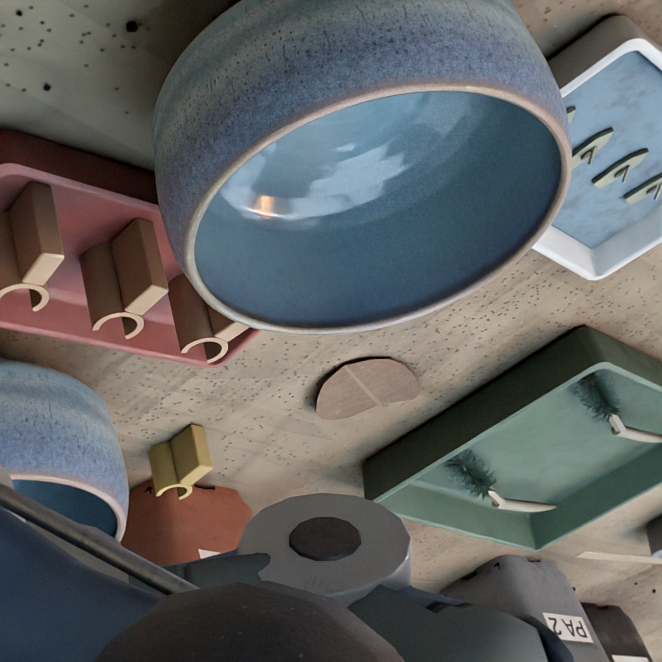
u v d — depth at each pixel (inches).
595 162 20.79
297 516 8.00
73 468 19.66
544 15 18.27
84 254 19.67
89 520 22.52
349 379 24.93
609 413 27.50
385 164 18.59
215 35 15.27
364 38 14.48
